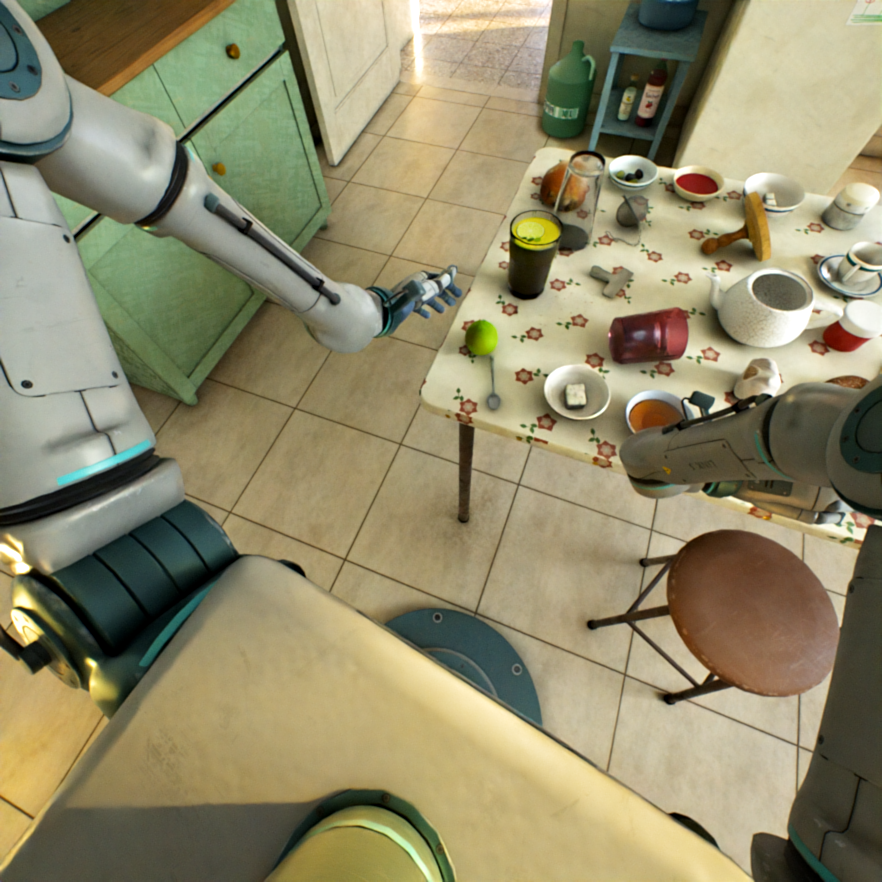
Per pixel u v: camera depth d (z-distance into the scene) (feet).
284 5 6.273
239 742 0.579
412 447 4.970
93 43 3.601
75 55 3.515
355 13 6.799
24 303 0.714
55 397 0.737
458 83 8.565
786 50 4.919
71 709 3.915
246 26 4.292
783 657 2.527
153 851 0.532
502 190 7.008
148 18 3.780
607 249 2.795
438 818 0.535
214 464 4.977
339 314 1.571
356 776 0.557
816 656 2.528
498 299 2.638
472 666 3.529
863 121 5.169
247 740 0.580
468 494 3.847
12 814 3.585
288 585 0.681
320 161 7.572
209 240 1.125
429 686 0.606
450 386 2.365
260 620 0.648
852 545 1.945
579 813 0.532
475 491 4.700
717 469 1.358
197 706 0.600
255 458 4.990
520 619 4.101
